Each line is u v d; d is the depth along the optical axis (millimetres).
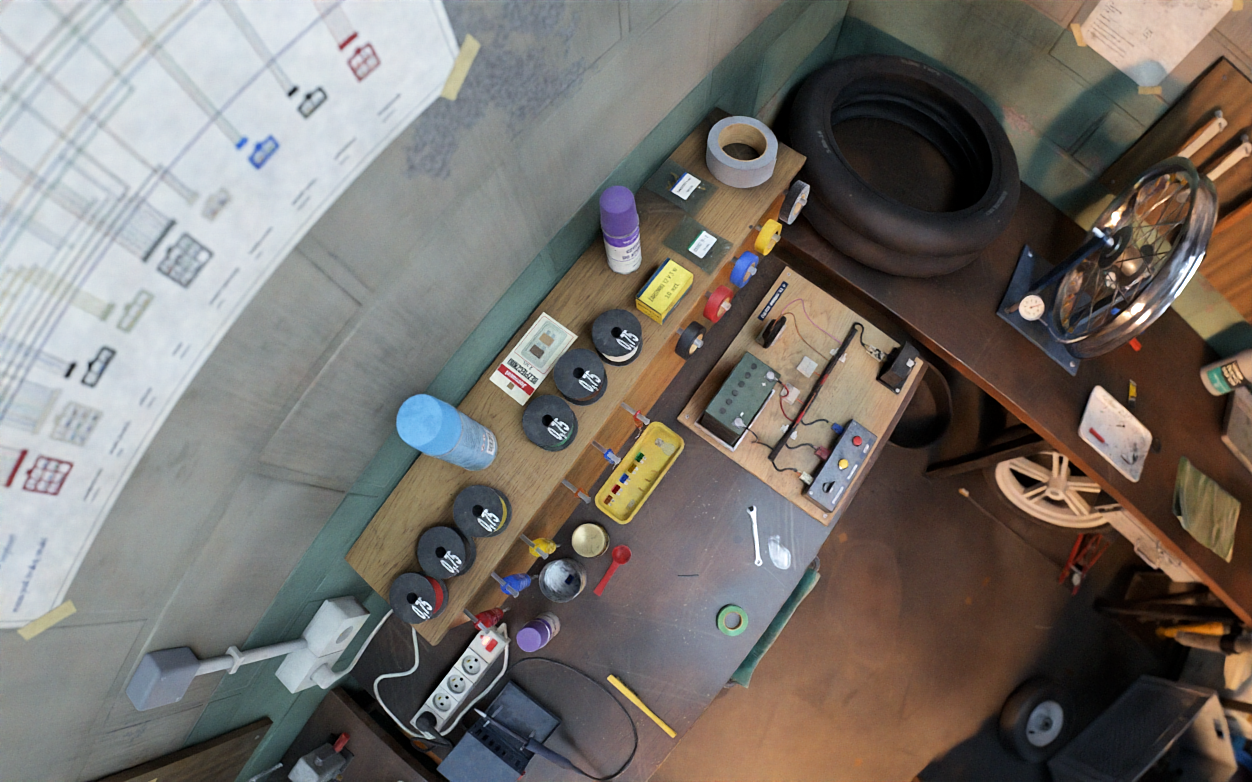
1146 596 1671
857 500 1867
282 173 315
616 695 967
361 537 716
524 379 769
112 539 323
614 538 1049
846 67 1122
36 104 150
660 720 927
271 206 323
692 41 686
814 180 1071
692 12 633
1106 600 1639
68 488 265
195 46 209
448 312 614
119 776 419
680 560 1034
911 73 1130
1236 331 999
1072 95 949
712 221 827
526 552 906
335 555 693
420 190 451
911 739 1619
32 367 210
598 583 1027
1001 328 1134
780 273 1186
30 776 292
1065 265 997
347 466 603
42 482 243
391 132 378
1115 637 1646
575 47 498
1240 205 775
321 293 419
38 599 264
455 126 437
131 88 191
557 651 993
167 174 239
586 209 750
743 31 794
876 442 1067
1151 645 1611
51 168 173
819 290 1159
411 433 554
